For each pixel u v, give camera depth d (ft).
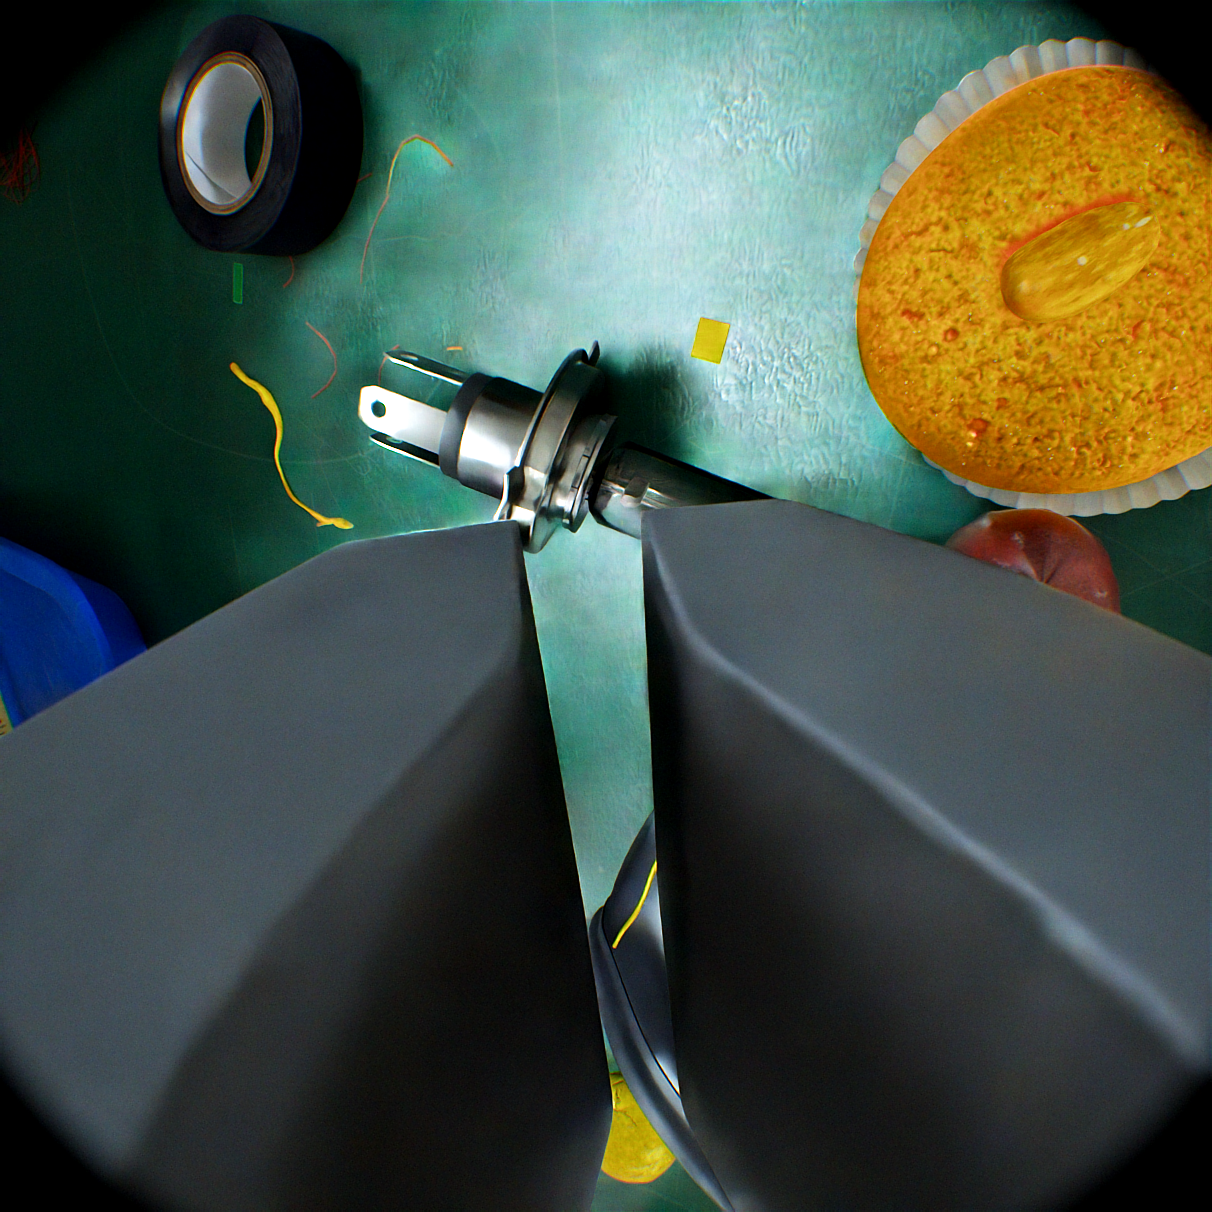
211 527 0.730
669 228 0.413
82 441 0.799
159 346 0.667
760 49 0.353
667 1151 0.707
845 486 0.423
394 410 0.405
